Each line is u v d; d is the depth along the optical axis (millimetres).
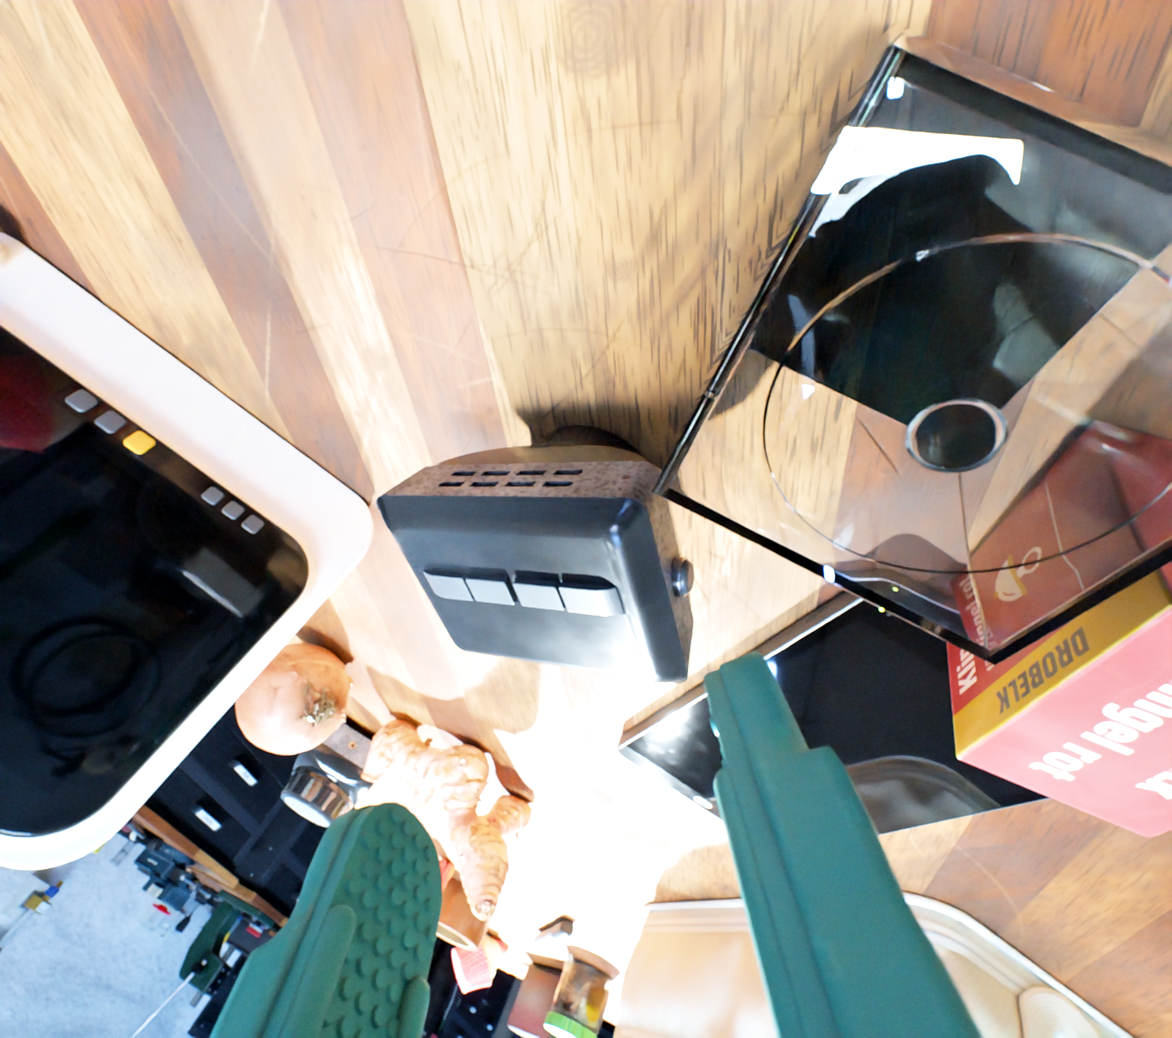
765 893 65
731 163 148
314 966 86
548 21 144
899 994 51
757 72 135
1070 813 248
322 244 211
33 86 216
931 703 225
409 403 245
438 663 385
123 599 231
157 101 200
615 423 211
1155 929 275
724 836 384
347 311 226
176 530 250
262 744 393
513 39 149
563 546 162
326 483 293
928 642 207
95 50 197
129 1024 2588
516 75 154
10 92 222
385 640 393
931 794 260
